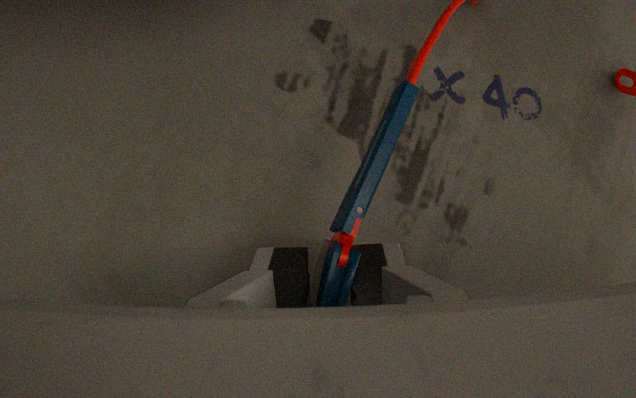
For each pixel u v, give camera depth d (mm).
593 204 184
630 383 53
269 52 157
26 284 138
